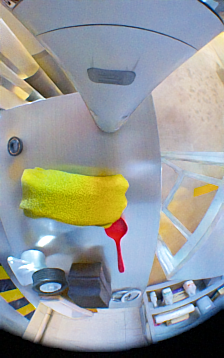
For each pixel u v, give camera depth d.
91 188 0.104
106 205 0.102
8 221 0.155
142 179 0.138
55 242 0.145
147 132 0.141
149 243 0.130
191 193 0.940
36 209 0.102
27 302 0.091
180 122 0.996
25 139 0.158
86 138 0.148
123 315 0.552
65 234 0.144
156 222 0.132
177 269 0.158
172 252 0.902
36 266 0.103
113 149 0.144
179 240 0.908
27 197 0.110
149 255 0.128
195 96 0.986
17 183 0.156
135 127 0.142
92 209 0.099
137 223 0.135
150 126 0.141
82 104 0.151
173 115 1.008
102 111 0.057
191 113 0.985
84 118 0.150
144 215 0.135
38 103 0.159
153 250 0.128
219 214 0.160
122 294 0.120
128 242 0.134
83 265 0.131
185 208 0.936
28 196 0.109
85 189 0.103
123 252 0.133
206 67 0.973
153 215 0.133
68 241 0.143
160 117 1.022
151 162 0.138
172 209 0.954
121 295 0.123
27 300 0.096
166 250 0.259
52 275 0.094
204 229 0.178
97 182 0.109
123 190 0.110
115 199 0.106
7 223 0.156
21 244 0.151
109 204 0.103
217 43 0.942
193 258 0.150
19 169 0.156
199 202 0.918
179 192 0.959
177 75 1.019
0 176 0.161
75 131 0.150
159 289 0.709
